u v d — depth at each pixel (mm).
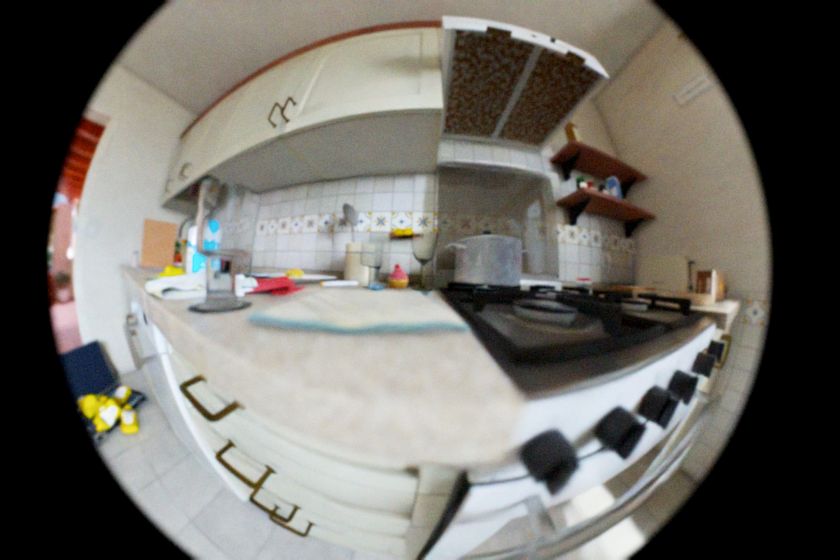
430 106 334
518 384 72
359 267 510
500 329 165
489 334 137
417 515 86
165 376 123
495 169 588
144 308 84
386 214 673
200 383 118
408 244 665
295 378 55
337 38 361
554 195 603
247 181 607
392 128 413
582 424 60
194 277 161
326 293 218
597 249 579
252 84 422
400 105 341
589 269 585
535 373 79
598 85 192
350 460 100
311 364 67
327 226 699
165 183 522
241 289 194
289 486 103
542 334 142
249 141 394
